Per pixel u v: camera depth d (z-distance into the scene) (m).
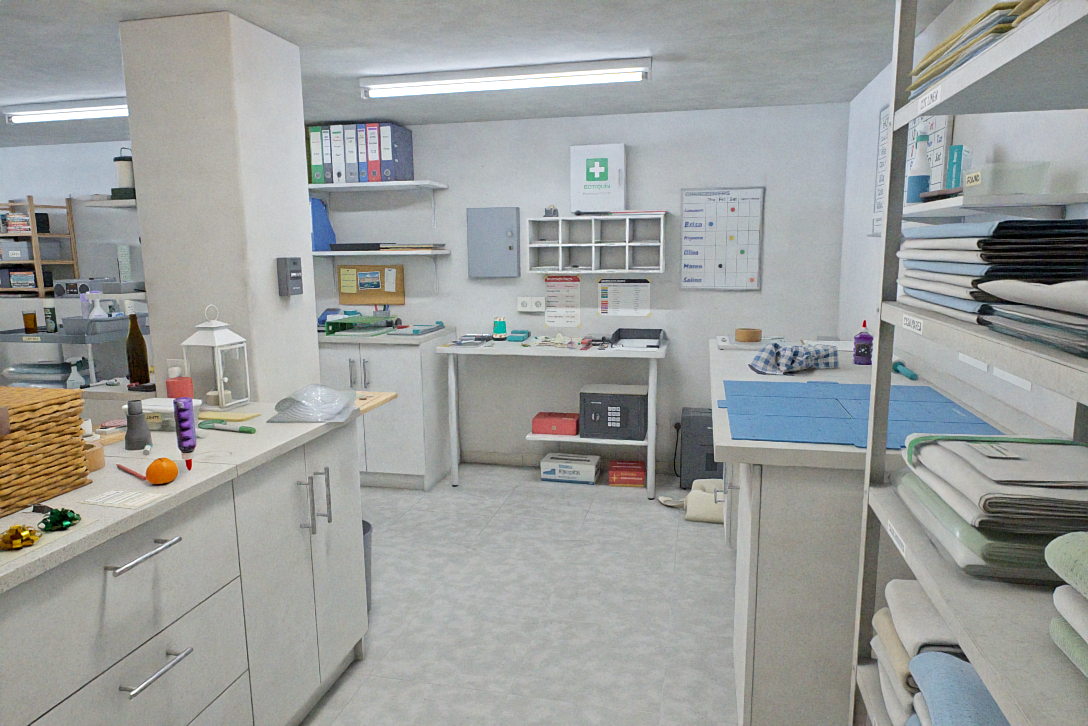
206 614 1.535
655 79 3.085
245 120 2.222
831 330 3.827
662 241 3.710
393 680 2.197
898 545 1.164
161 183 2.271
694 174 3.852
